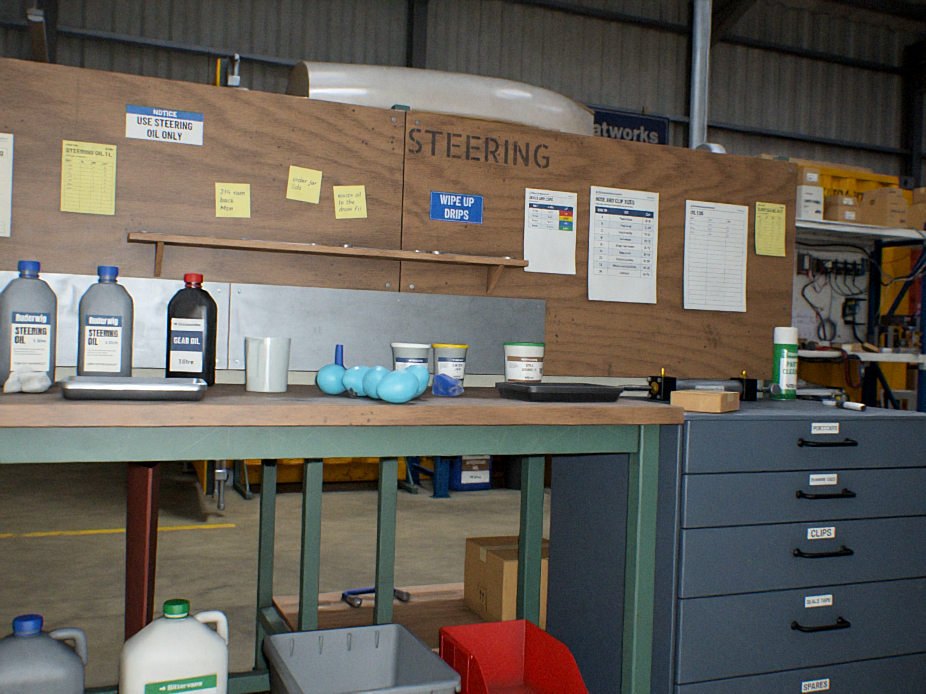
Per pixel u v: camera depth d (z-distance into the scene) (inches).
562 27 398.63
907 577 83.88
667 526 75.93
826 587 80.28
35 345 68.23
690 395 78.33
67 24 324.56
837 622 80.78
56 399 58.38
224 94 81.36
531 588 90.46
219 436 60.49
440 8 378.32
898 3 441.10
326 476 248.25
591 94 405.25
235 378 84.39
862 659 82.02
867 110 465.32
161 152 79.45
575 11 400.67
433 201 89.01
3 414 54.01
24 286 67.85
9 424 54.14
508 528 197.19
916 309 397.54
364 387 68.01
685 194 100.08
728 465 76.00
